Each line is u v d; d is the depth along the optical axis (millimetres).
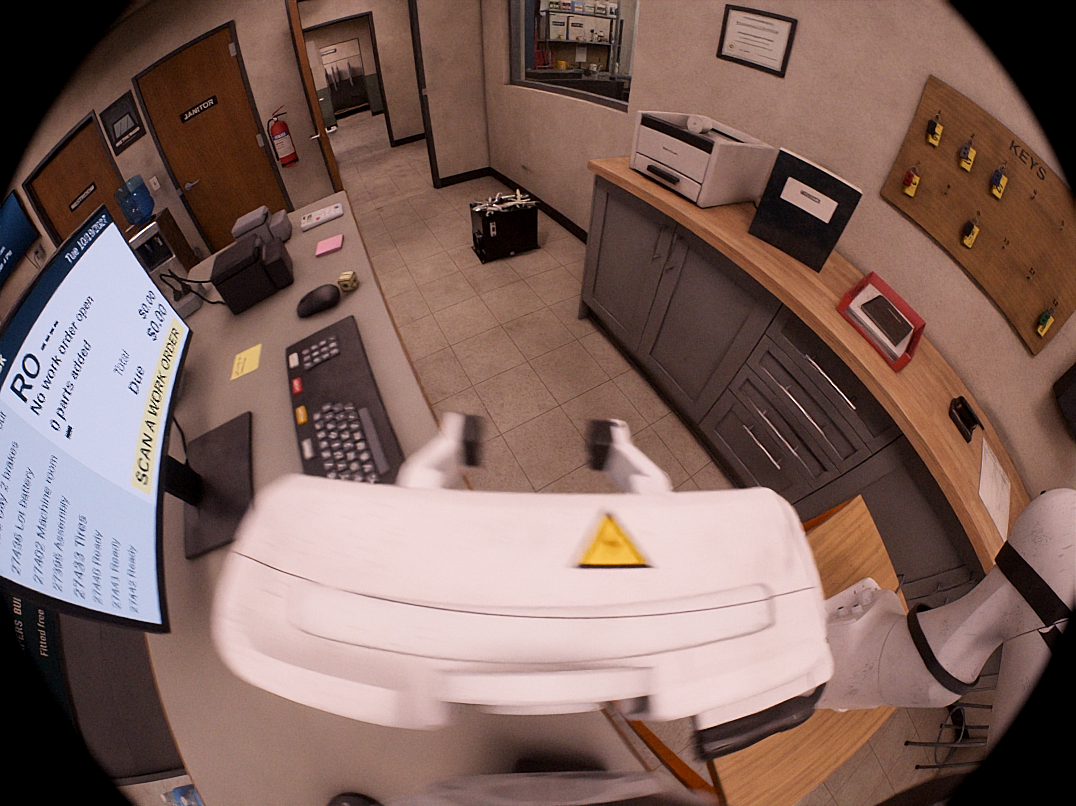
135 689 424
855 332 675
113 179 987
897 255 704
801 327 789
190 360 591
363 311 651
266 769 202
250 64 1176
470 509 104
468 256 2277
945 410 544
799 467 959
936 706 93
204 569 354
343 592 80
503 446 1502
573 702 55
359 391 523
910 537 595
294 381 528
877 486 692
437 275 2161
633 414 1596
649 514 107
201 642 288
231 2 662
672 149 911
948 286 566
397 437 497
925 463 503
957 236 463
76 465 147
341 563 85
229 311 681
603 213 1314
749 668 67
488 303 2000
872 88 458
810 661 66
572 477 1427
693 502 111
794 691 68
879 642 200
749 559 94
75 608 84
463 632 78
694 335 1205
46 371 115
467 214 2637
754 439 1067
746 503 111
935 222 516
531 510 105
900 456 598
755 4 551
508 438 1523
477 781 61
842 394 698
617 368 1743
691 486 1399
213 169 1602
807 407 867
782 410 955
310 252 799
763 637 74
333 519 95
